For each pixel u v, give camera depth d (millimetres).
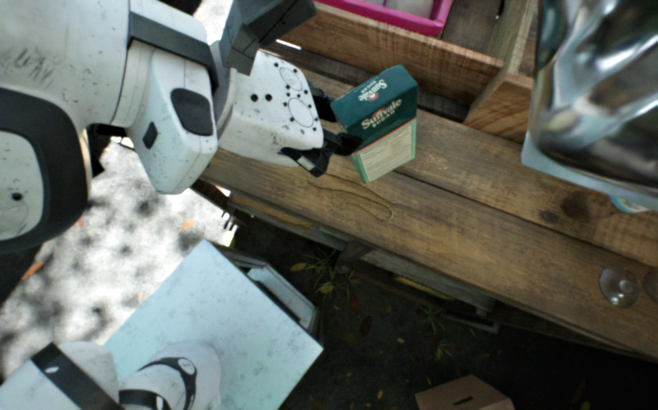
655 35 110
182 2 2010
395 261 1092
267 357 666
